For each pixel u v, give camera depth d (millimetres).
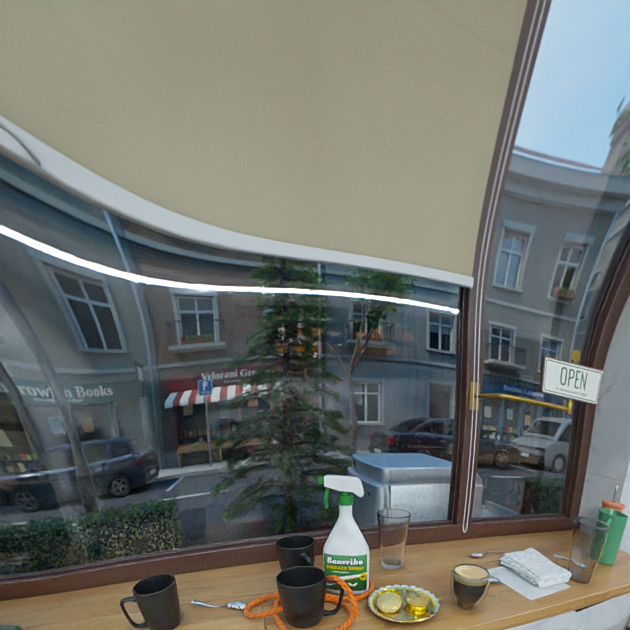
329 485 706
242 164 549
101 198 520
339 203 603
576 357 822
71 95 499
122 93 506
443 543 1110
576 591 810
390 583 855
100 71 499
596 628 1373
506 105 660
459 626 683
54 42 490
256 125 542
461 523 1121
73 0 487
